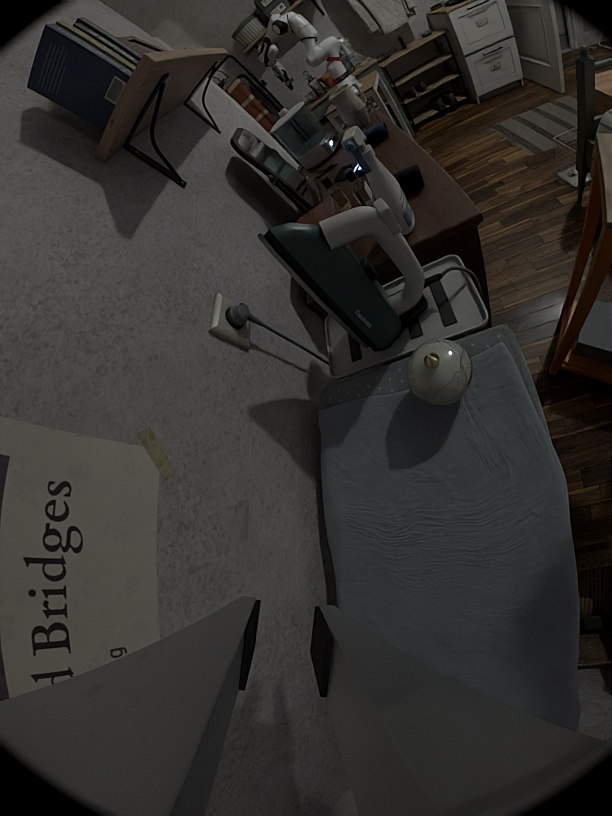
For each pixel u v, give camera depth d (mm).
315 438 530
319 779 215
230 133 602
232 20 854
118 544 203
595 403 689
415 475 335
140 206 313
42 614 121
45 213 191
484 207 1153
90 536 184
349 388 446
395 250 291
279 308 554
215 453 336
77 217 228
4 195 145
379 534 342
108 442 228
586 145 501
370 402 411
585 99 343
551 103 827
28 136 154
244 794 135
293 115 602
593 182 300
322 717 293
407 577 298
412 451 347
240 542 322
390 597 302
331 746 272
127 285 282
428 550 293
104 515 202
